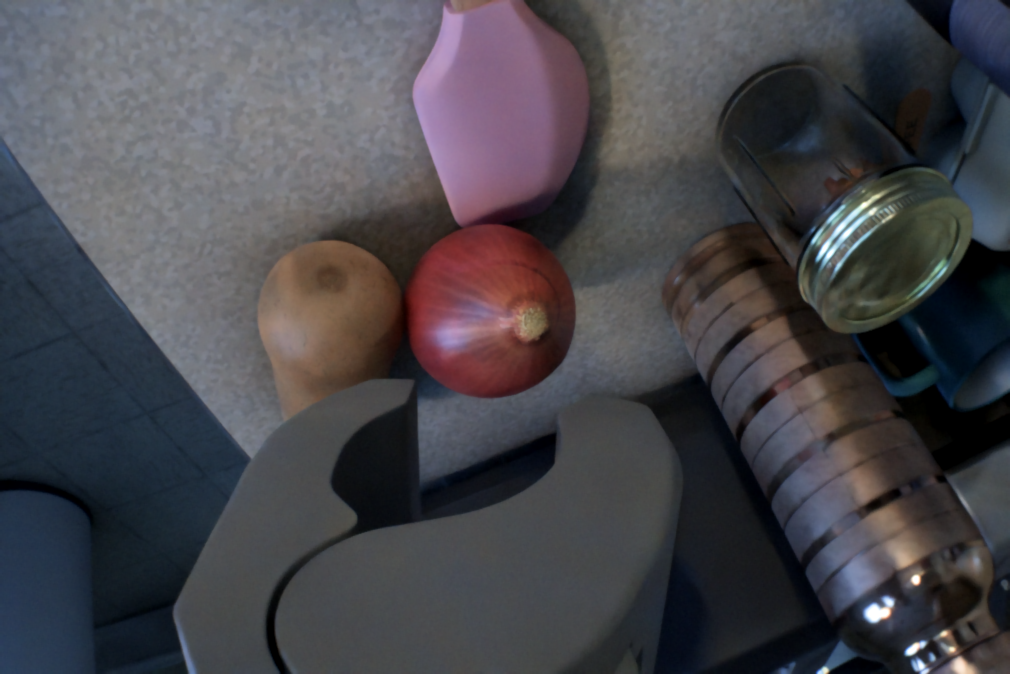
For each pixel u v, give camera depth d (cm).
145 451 181.4
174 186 28.0
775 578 40.1
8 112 23.5
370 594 11.2
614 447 15.8
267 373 37.2
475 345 29.3
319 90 27.1
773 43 31.5
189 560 224.6
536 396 45.6
